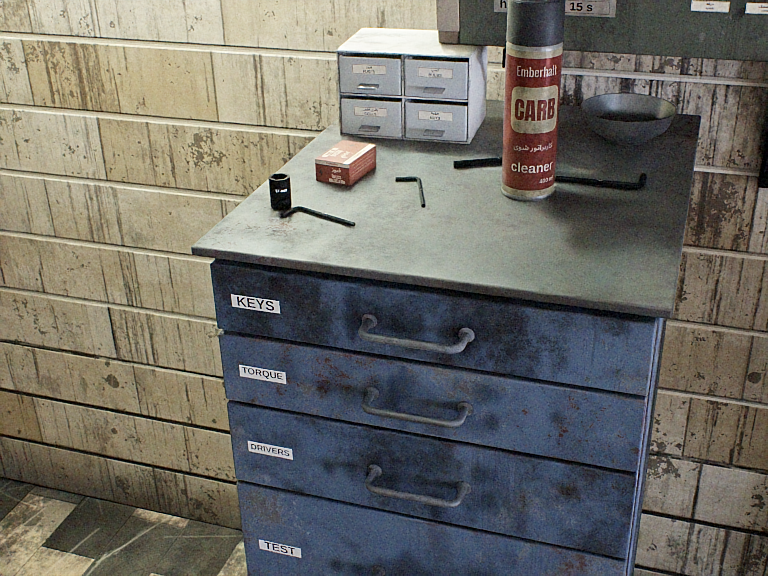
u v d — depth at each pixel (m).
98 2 1.754
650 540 1.915
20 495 2.412
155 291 2.025
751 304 1.624
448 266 1.033
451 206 1.173
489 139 1.377
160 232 1.949
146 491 2.321
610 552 1.118
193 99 1.784
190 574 2.161
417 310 1.050
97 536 2.276
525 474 1.105
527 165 1.159
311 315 1.098
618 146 1.339
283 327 1.119
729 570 1.888
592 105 1.388
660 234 1.090
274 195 1.168
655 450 1.815
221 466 2.201
